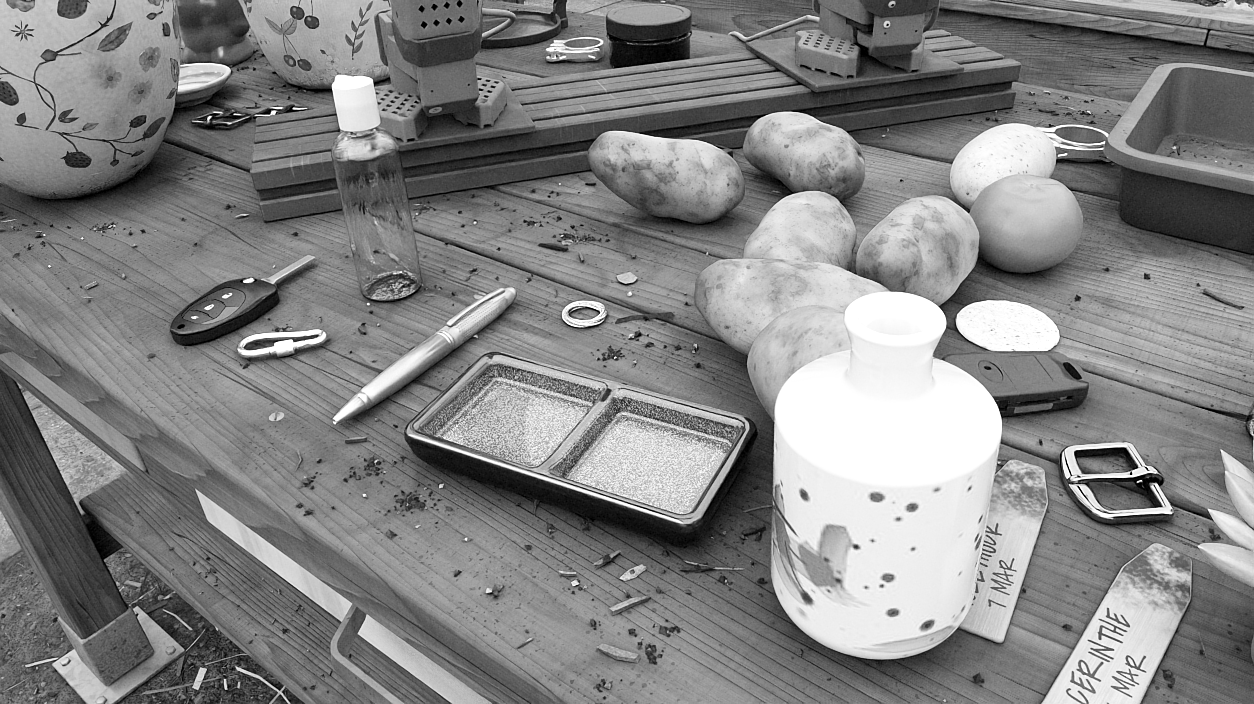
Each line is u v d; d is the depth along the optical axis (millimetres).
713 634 335
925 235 481
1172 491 386
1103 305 514
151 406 467
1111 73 1765
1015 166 581
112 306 557
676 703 311
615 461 400
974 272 551
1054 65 1824
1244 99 692
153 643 1327
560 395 441
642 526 364
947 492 268
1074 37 1776
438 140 646
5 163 642
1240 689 303
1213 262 552
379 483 411
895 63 739
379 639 482
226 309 526
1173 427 422
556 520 388
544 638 336
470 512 394
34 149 634
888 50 701
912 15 684
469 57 605
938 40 831
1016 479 394
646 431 416
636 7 930
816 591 302
